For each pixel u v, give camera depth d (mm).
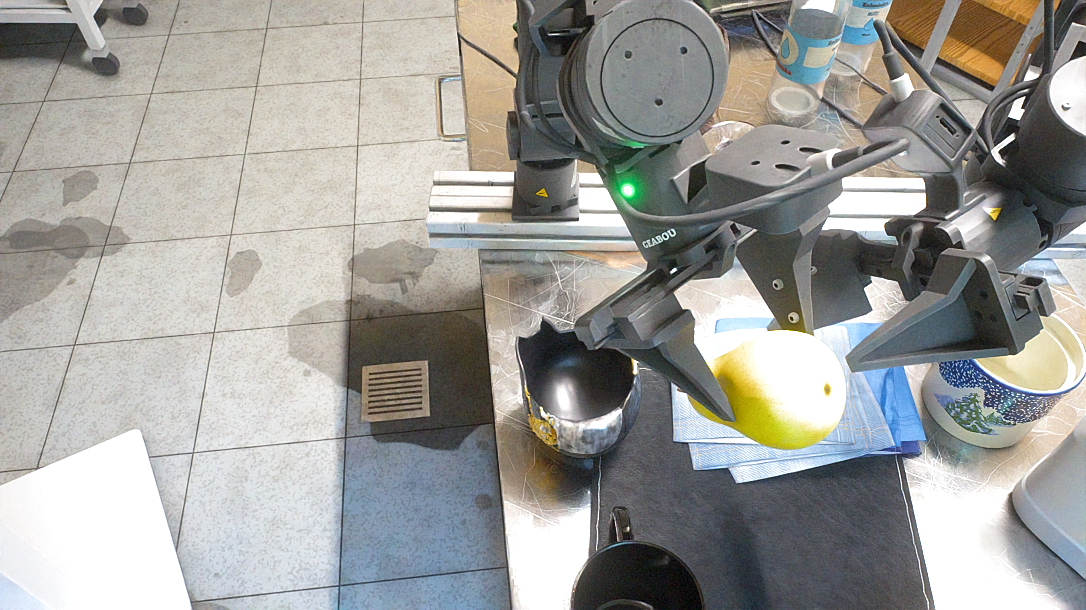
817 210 354
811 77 956
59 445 1619
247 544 1489
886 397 718
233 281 1889
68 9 2243
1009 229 469
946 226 461
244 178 2111
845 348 730
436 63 2425
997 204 474
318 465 1588
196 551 1480
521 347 696
